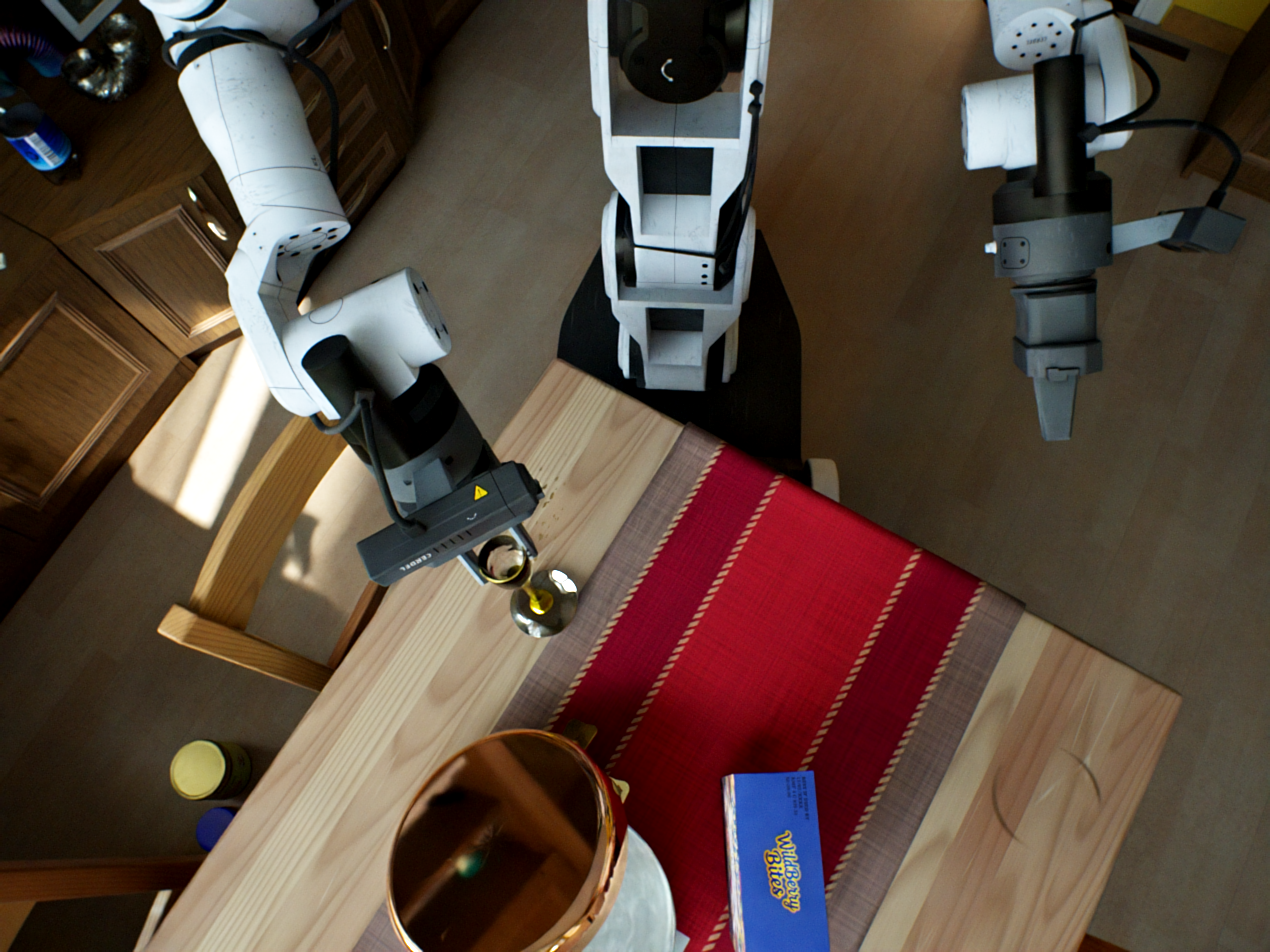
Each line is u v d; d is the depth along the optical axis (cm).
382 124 181.5
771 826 64.7
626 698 88.0
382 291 59.3
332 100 61.8
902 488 172.0
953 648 87.9
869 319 184.5
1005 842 81.9
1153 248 186.7
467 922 71.6
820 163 198.1
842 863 81.9
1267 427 172.2
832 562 91.4
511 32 215.7
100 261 149.6
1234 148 62.9
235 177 58.8
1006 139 67.8
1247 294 182.0
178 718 164.5
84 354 157.8
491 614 91.6
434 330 60.3
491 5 219.0
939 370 179.8
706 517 93.8
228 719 164.0
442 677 89.7
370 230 198.4
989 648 87.6
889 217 192.5
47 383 153.6
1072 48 69.2
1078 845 81.4
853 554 91.6
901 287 186.6
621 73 209.6
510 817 76.6
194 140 145.3
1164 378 176.7
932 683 86.9
